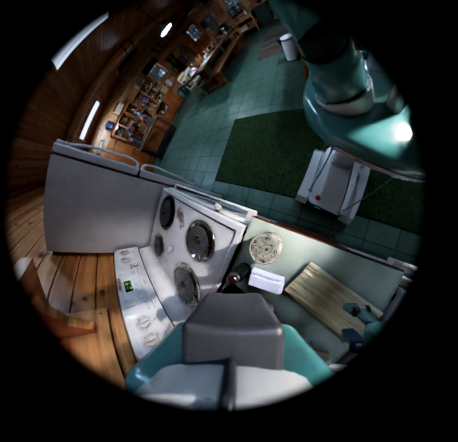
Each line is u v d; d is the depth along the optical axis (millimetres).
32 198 523
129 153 3632
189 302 450
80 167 432
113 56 1132
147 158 4208
